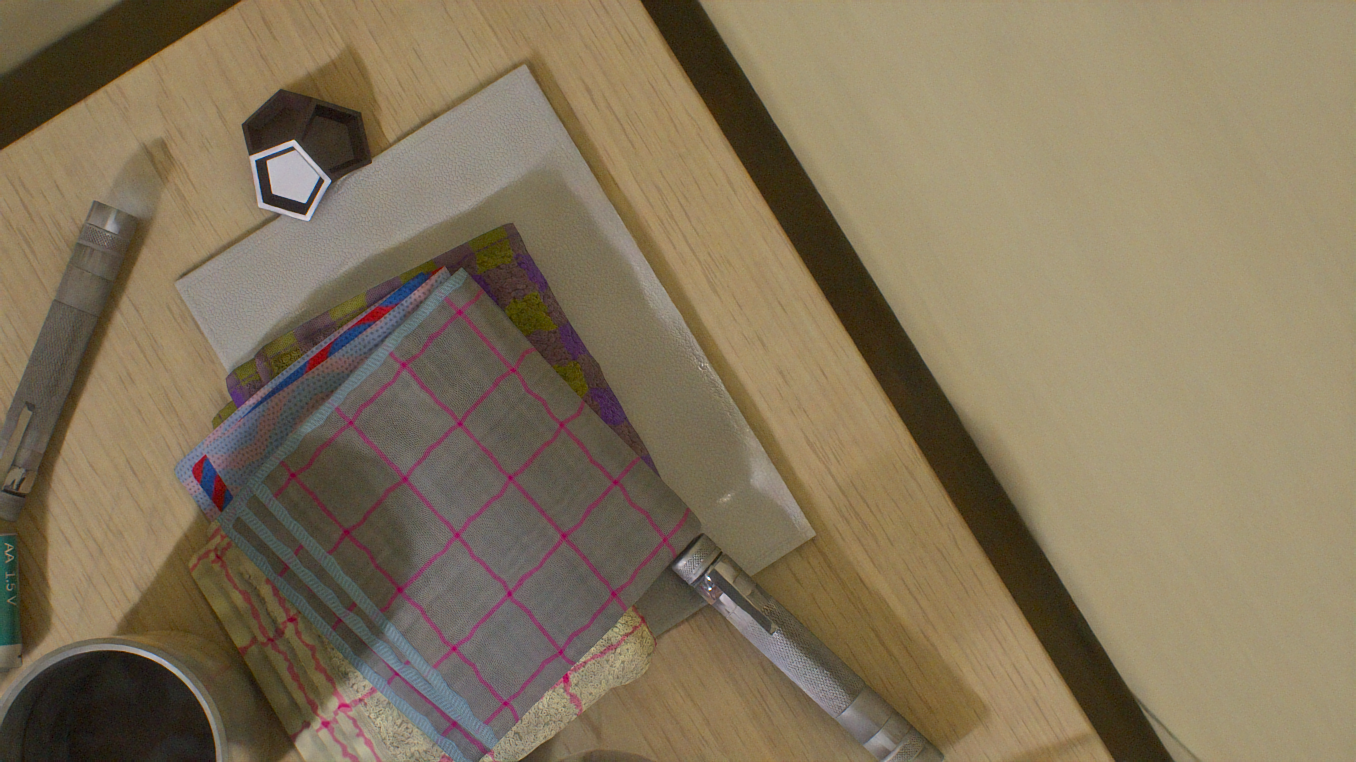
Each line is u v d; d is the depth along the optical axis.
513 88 0.864
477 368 0.823
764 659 0.855
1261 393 0.457
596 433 0.830
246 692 0.824
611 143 0.866
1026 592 0.987
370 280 0.860
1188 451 0.546
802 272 0.863
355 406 0.818
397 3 0.870
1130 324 0.527
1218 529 0.565
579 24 0.869
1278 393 0.446
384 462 0.816
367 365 0.820
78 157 0.867
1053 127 0.490
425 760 0.827
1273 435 0.467
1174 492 0.588
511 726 0.822
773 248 0.864
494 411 0.821
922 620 0.856
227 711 0.776
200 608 0.857
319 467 0.816
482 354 0.824
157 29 0.980
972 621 0.856
